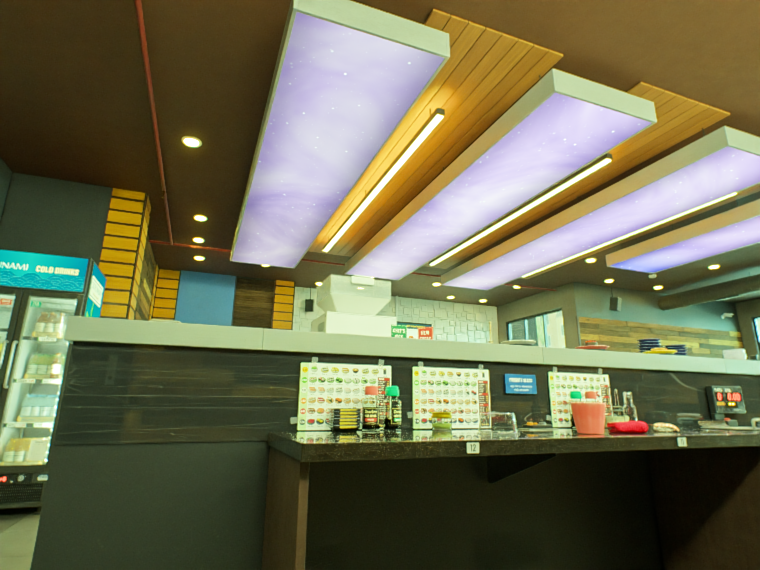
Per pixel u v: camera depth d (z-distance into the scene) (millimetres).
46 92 3360
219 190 4870
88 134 3878
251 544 1391
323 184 4090
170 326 1436
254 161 3770
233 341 1495
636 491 1973
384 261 6243
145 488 1327
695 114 3531
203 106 3504
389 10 2644
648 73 3126
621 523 1905
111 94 3376
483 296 9431
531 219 5521
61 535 1232
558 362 1962
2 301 3632
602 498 1900
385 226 5407
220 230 5981
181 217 5576
